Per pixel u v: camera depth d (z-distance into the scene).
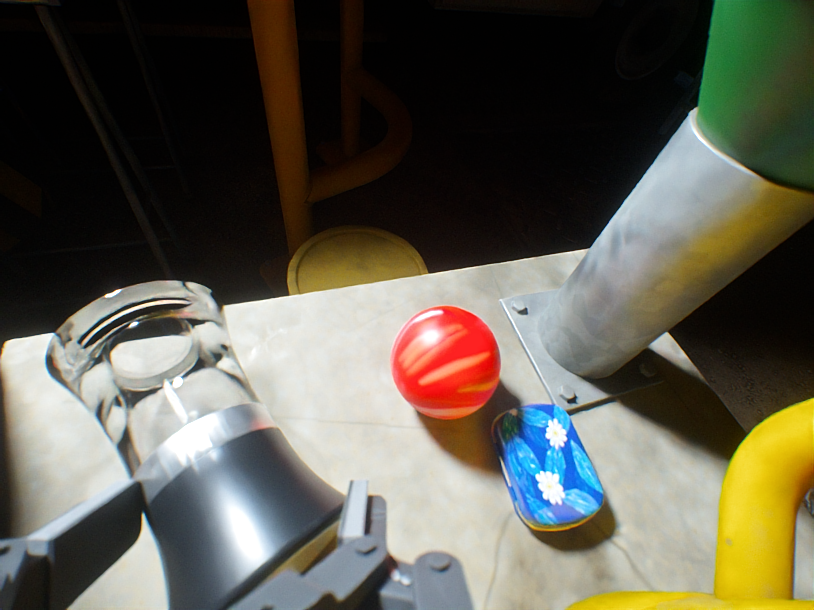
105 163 1.475
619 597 0.157
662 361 0.268
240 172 1.556
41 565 0.098
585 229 1.653
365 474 0.198
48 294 1.122
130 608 0.155
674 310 0.186
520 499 0.188
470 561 0.182
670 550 0.197
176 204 1.403
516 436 0.203
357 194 1.580
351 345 0.240
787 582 0.132
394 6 2.924
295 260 0.848
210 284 1.221
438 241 1.486
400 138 1.149
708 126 0.141
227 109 1.803
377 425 0.213
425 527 0.187
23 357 0.207
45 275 1.157
